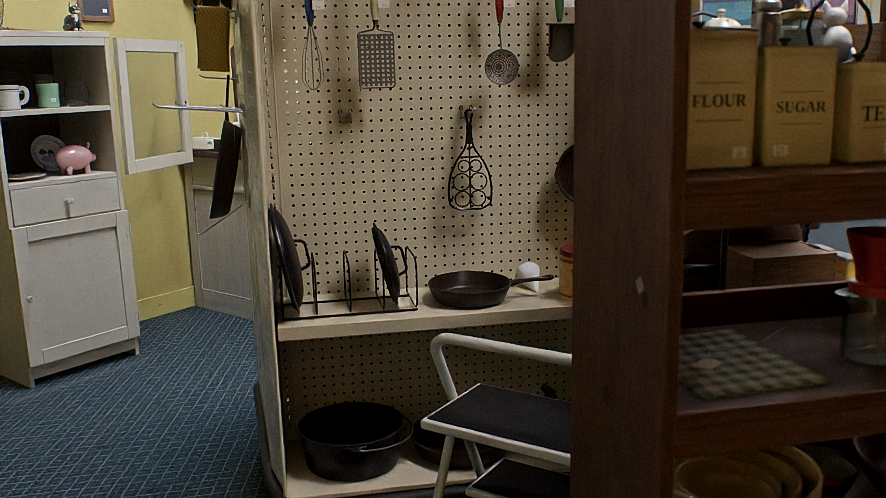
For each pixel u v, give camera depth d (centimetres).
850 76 100.1
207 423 266.1
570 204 217.1
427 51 202.4
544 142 212.5
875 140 101.9
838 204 94.3
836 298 131.8
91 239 311.4
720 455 125.7
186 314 391.5
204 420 268.5
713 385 103.5
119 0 356.7
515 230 215.8
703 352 116.1
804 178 92.8
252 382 301.7
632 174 99.7
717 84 95.5
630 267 102.1
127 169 318.0
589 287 117.0
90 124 324.3
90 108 306.8
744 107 96.9
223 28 184.2
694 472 123.2
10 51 319.1
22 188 289.1
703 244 167.9
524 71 207.8
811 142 99.7
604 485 115.5
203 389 295.7
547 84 214.7
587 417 121.0
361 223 207.9
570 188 213.0
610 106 105.2
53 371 305.6
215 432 259.1
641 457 101.9
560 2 199.0
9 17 319.2
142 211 377.9
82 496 219.4
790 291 129.9
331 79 199.5
